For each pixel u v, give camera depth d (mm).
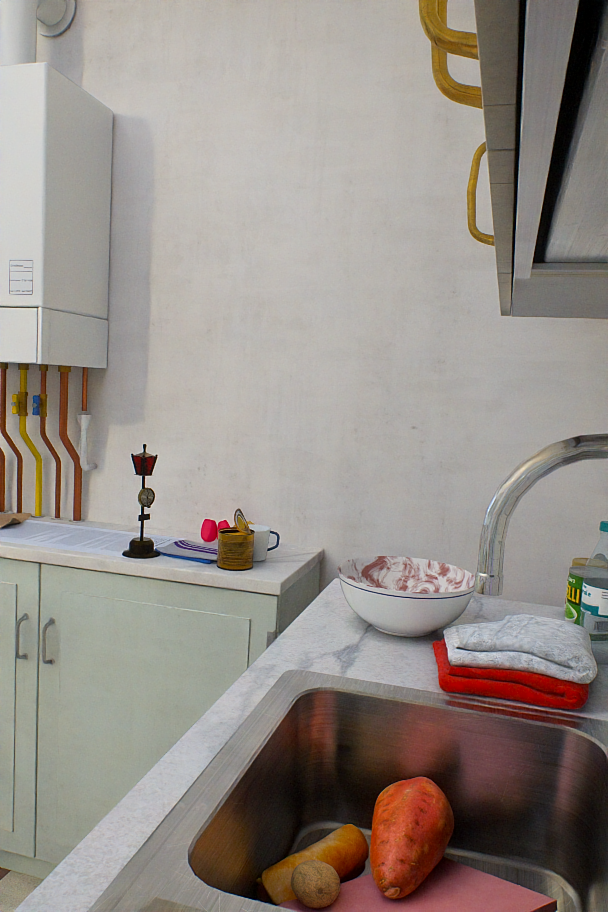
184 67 1866
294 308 1838
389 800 803
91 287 1890
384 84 1730
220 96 1846
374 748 904
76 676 1682
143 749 1647
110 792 1682
